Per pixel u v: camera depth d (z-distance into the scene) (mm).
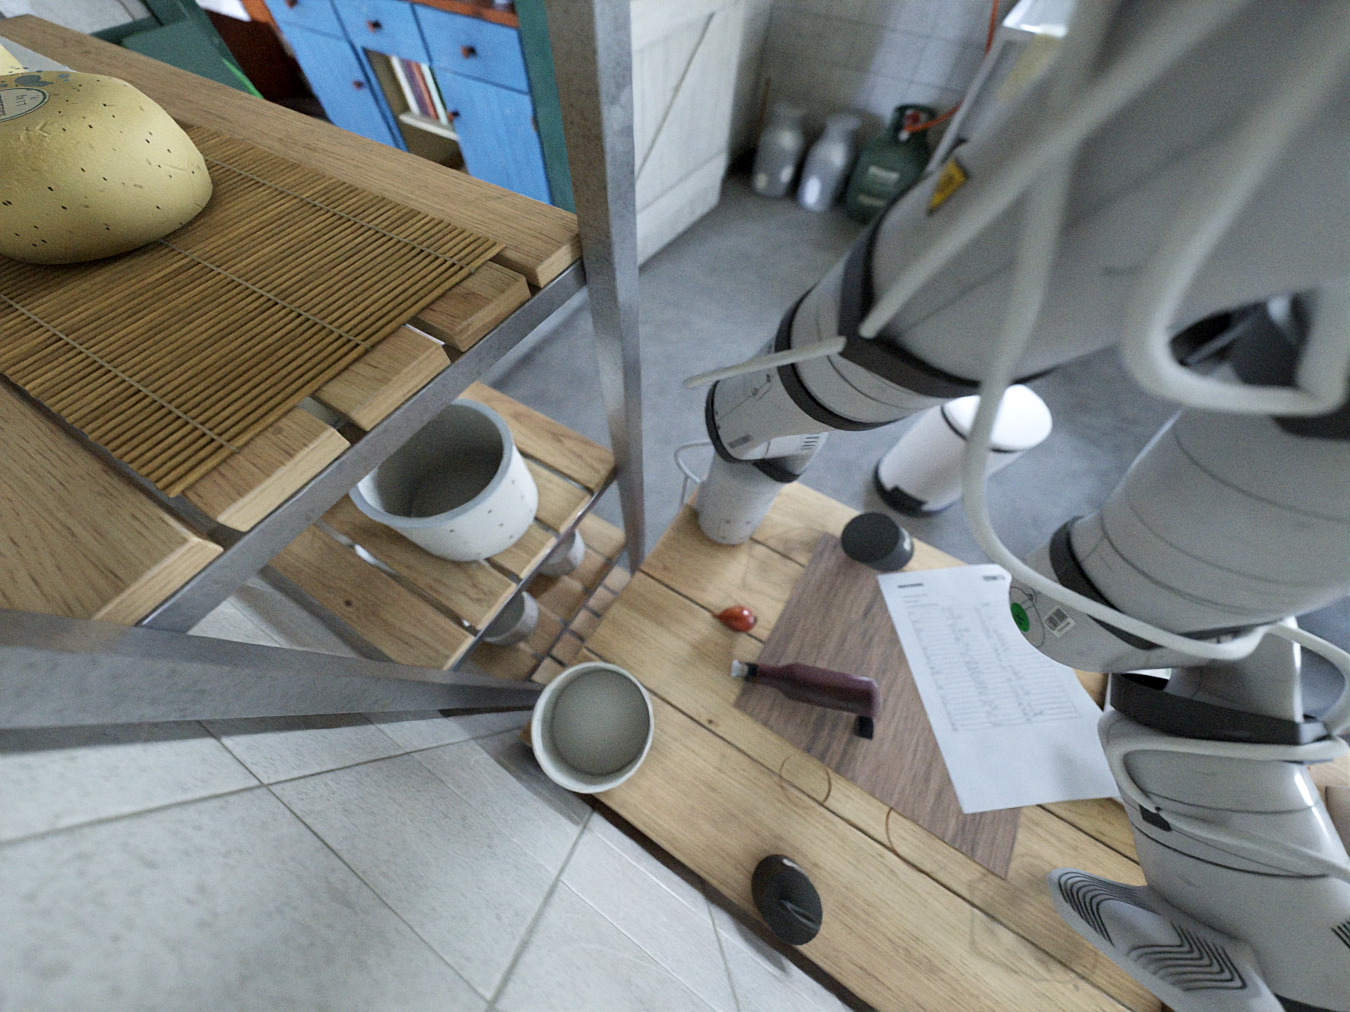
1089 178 94
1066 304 117
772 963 425
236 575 227
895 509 1511
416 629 515
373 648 577
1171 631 193
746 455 410
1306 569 140
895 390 195
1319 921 188
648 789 522
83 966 119
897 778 527
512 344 314
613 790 522
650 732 469
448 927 213
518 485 512
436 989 178
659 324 1959
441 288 280
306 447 226
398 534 573
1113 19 82
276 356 251
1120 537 188
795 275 2123
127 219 275
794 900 436
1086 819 509
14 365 249
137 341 257
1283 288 90
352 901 193
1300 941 189
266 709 251
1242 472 137
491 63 1568
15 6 517
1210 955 195
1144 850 234
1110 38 83
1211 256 90
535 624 849
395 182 346
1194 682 240
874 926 465
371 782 287
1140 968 203
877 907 472
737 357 1864
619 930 308
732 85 1928
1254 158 63
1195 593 172
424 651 503
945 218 130
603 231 296
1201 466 147
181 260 293
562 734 546
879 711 561
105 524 205
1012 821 507
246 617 414
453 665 514
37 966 114
